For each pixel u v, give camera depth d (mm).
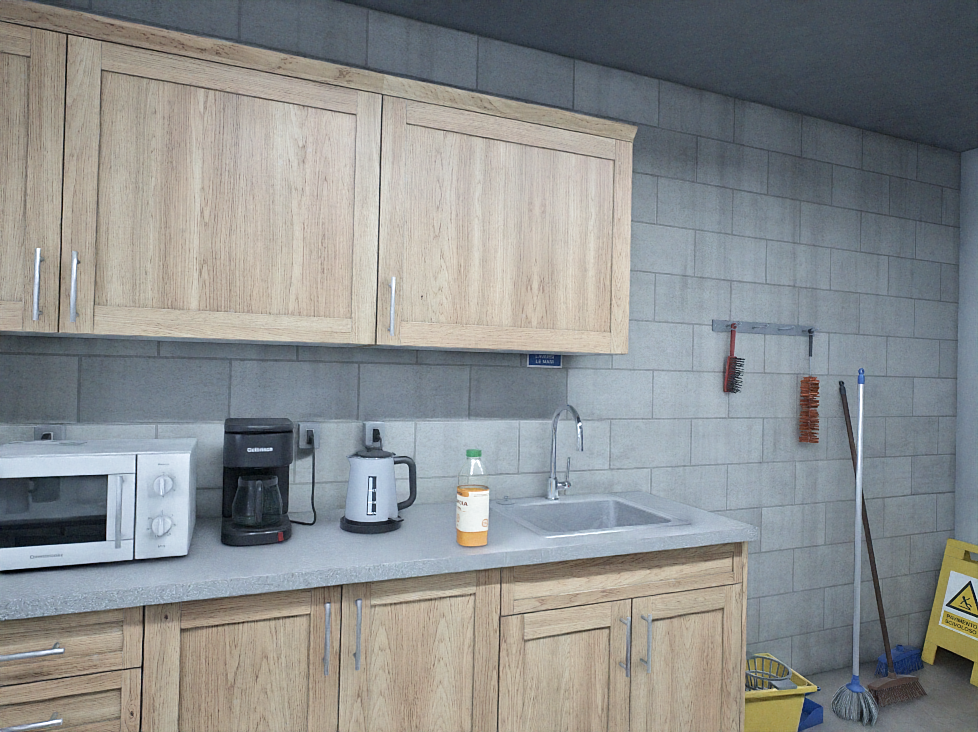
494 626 1678
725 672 1981
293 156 1726
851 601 3022
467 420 2267
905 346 3169
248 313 1676
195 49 1617
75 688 1314
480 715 1663
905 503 3170
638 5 2072
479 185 1936
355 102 1783
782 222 2849
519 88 2344
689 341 2649
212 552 1579
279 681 1476
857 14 2093
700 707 1953
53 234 1507
